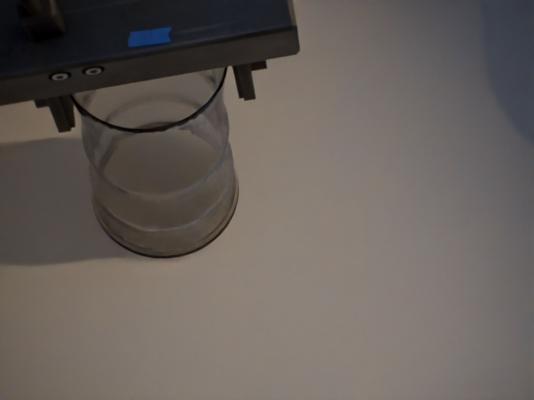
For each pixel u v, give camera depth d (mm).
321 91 800
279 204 774
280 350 743
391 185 778
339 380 737
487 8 820
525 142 788
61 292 756
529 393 734
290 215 772
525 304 752
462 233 767
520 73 804
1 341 746
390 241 766
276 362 741
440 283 757
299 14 819
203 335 747
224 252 764
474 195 776
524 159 784
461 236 767
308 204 774
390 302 753
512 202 774
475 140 788
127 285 757
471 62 807
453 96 799
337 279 758
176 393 735
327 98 799
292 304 753
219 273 760
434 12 819
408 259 762
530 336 745
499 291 755
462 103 797
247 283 757
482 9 820
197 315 751
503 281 757
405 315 750
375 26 816
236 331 747
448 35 813
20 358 743
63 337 747
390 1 822
